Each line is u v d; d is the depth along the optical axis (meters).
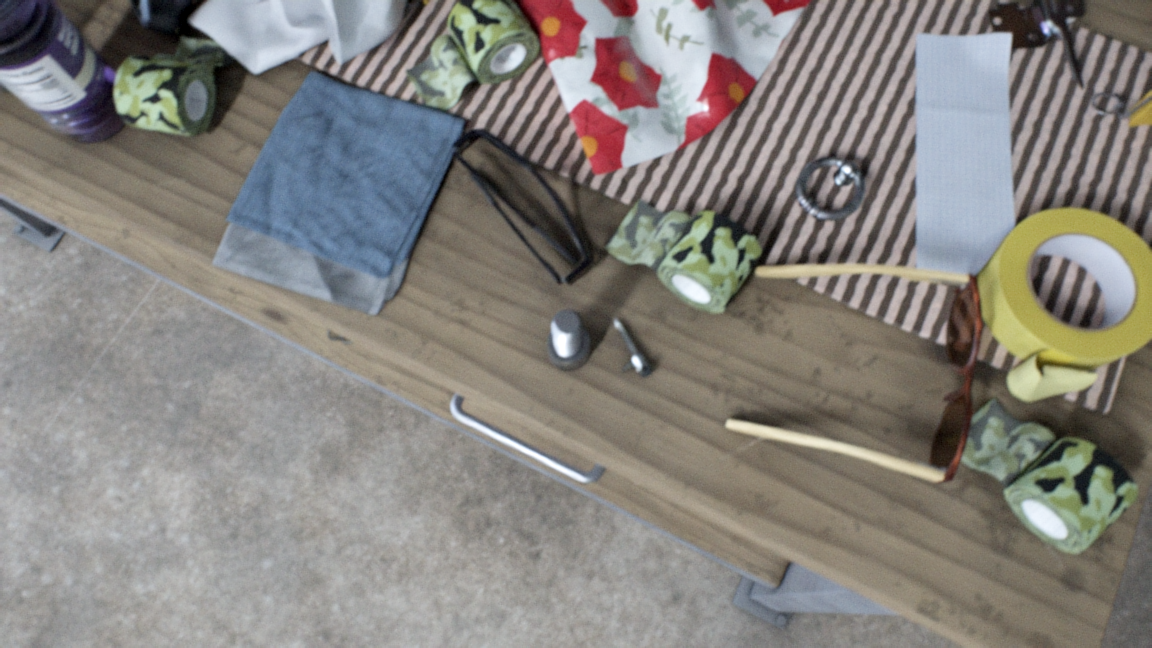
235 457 1.476
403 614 1.386
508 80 0.694
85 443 1.490
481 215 0.661
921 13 0.705
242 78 0.707
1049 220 0.605
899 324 0.620
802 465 0.594
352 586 1.402
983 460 0.583
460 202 0.665
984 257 0.627
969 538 0.575
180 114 0.650
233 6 0.715
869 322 0.626
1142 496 0.581
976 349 0.563
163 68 0.647
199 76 0.666
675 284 0.618
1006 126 0.669
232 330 1.550
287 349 1.536
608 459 0.599
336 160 0.670
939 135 0.668
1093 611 0.559
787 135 0.672
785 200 0.654
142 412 1.506
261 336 1.545
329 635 1.379
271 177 0.666
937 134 0.668
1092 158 0.659
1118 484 0.531
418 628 1.379
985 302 0.613
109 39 0.723
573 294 0.639
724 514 0.585
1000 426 0.597
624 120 0.654
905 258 0.637
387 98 0.686
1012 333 0.595
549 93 0.690
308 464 1.469
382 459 1.468
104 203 0.673
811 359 0.618
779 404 0.608
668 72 0.687
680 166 0.666
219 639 1.381
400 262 0.643
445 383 0.636
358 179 0.664
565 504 1.436
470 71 0.673
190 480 1.465
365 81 0.698
